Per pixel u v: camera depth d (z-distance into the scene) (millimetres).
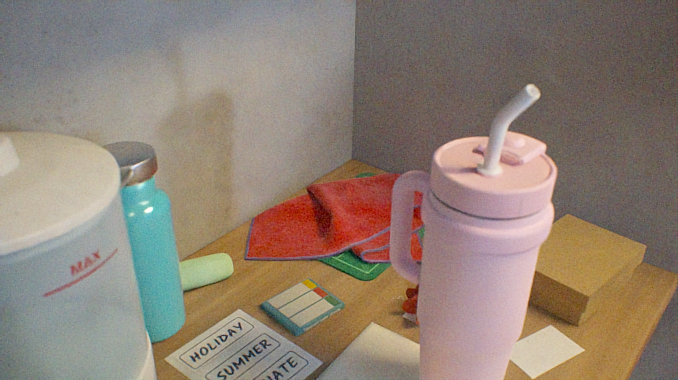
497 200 478
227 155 846
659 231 836
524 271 525
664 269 849
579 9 782
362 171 1057
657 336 900
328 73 968
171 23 708
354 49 1002
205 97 782
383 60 978
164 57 715
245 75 825
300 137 963
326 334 724
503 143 525
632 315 769
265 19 822
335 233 858
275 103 891
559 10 796
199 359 686
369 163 1082
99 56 652
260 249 857
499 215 485
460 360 572
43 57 609
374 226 897
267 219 908
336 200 912
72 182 472
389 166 1058
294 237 877
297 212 917
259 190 925
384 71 985
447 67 917
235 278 807
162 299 674
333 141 1039
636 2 745
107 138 690
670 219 822
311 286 781
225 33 775
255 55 828
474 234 493
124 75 682
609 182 847
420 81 954
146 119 722
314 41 916
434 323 564
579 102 826
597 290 729
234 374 668
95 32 641
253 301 770
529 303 781
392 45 957
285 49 871
